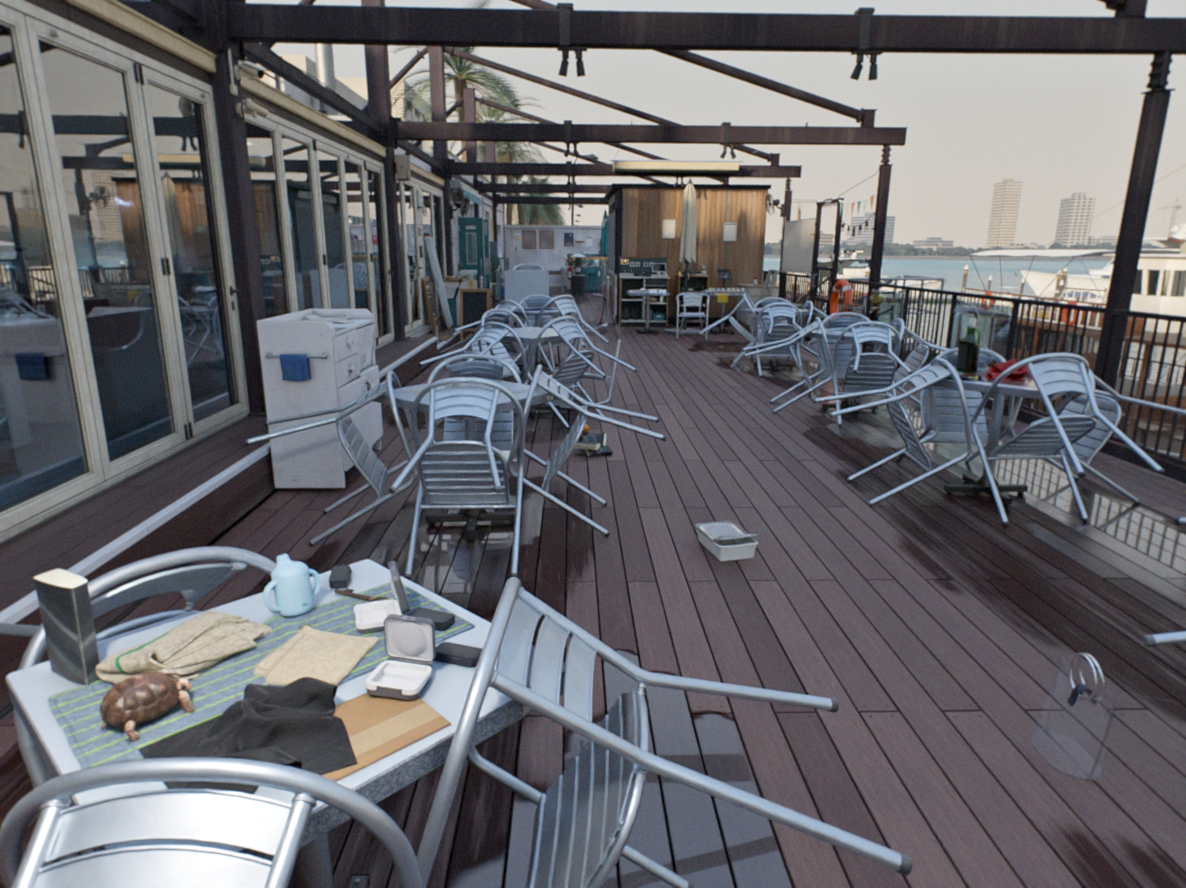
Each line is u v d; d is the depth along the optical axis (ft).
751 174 45.069
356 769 3.514
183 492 12.148
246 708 3.667
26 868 2.888
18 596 8.533
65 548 9.883
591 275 83.880
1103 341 18.423
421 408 11.893
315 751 3.631
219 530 12.841
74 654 4.152
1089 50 16.601
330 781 3.149
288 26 15.936
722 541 12.674
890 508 14.379
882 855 3.849
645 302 47.947
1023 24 16.399
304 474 14.991
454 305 42.010
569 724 3.967
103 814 3.032
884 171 31.380
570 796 5.027
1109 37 16.525
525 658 4.195
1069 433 13.514
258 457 14.395
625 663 4.855
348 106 25.487
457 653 4.422
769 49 16.470
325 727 3.778
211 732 3.708
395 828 3.283
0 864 3.249
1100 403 14.864
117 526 10.664
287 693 3.939
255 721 3.627
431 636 4.216
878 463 15.867
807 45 16.357
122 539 10.170
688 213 42.274
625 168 43.426
